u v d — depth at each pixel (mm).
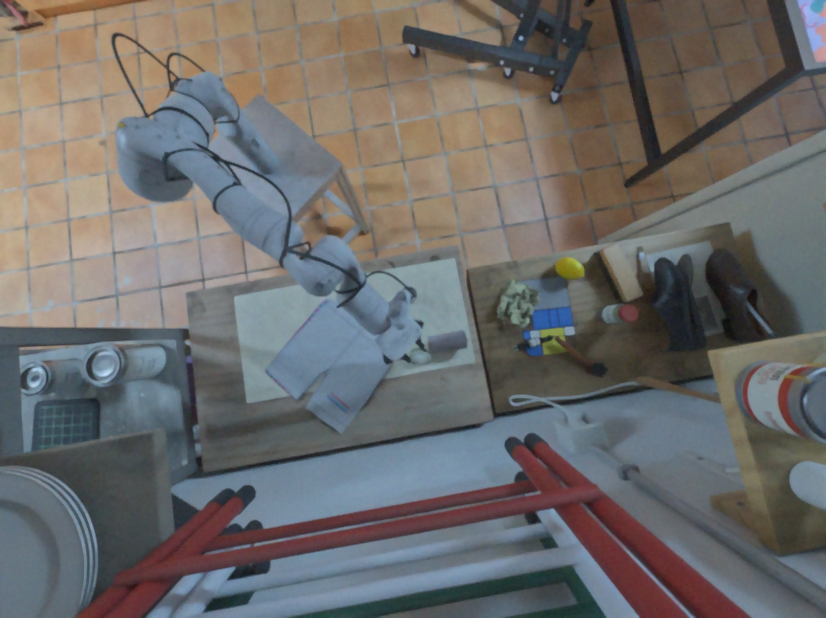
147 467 322
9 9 1816
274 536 299
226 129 802
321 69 1791
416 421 758
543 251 1664
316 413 757
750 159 1704
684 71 1763
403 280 794
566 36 1638
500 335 827
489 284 842
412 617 296
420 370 770
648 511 381
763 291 888
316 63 1795
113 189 1731
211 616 236
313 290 453
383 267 799
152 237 1699
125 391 765
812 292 782
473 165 1719
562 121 1739
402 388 767
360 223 1502
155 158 417
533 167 1715
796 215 786
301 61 1799
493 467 561
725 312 809
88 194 1729
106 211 1717
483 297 838
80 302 1667
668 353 817
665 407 694
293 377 766
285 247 432
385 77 1781
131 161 414
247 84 1787
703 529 339
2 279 1685
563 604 282
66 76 1807
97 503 319
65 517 294
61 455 325
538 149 1724
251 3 1842
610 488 439
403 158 1729
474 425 801
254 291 797
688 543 324
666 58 1771
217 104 707
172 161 412
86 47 1825
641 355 817
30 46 1830
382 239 1681
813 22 895
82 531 297
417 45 1694
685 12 1800
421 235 1681
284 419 763
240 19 1831
